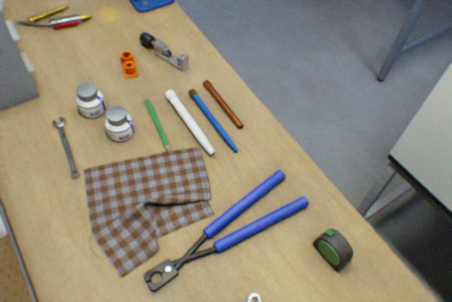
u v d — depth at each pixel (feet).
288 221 2.927
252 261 2.746
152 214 2.851
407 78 8.073
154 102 3.496
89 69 3.673
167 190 3.011
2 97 3.270
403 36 7.083
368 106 7.605
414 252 6.021
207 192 3.010
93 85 3.254
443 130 3.473
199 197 2.957
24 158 3.111
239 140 3.314
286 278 2.695
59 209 2.889
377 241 2.880
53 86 3.535
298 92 7.720
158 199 2.852
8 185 2.975
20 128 3.266
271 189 3.068
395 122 7.416
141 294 2.589
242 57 8.186
